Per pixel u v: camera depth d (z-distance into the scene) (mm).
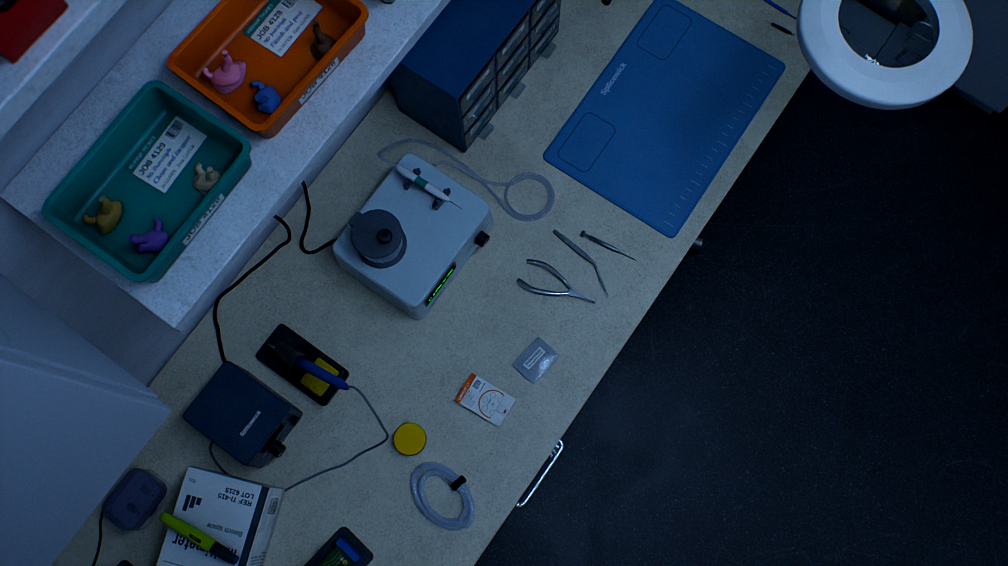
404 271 1345
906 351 2161
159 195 848
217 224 844
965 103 2337
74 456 663
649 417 2123
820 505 2066
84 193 837
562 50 1537
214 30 869
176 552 1234
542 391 1381
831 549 2040
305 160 861
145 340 1300
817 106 2337
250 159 846
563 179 1474
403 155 1398
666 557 2038
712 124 1495
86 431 657
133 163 856
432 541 1322
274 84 878
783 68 1523
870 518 2057
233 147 853
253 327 1411
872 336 2172
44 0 503
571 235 1448
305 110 875
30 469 617
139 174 853
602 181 1469
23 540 670
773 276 2214
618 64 1526
